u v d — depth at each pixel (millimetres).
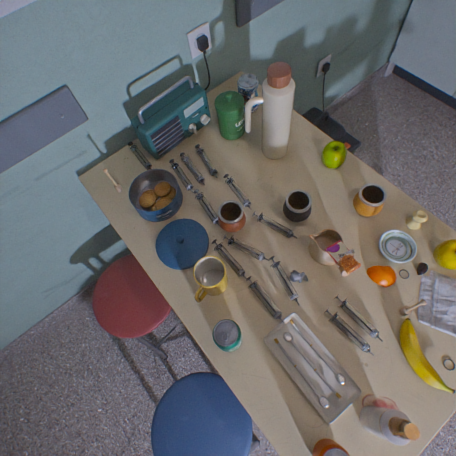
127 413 1402
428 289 808
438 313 779
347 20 1504
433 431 680
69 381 1479
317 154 1022
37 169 981
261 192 977
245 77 1044
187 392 1007
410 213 906
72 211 1191
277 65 785
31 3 700
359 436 687
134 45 915
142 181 991
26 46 748
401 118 1998
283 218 932
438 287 806
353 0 1431
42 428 1403
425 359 715
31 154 915
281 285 845
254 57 1266
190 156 1061
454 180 1775
